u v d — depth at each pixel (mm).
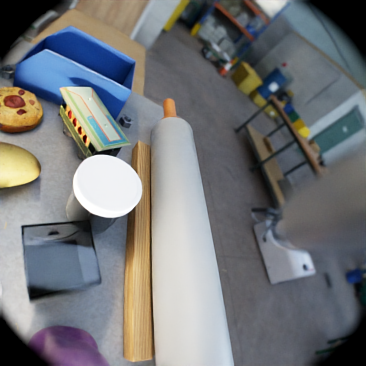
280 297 1897
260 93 5941
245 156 3195
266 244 2014
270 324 1615
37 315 210
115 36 1596
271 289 1872
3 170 224
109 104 405
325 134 5778
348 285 3467
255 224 2300
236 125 3727
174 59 3553
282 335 1633
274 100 2937
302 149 2435
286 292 2006
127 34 2697
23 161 244
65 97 309
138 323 251
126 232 347
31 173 255
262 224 1947
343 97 4885
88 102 323
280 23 6703
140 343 238
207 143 2587
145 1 2353
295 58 6540
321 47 7736
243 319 1465
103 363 146
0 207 241
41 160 312
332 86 5211
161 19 2578
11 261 221
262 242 2056
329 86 5290
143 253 310
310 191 54
